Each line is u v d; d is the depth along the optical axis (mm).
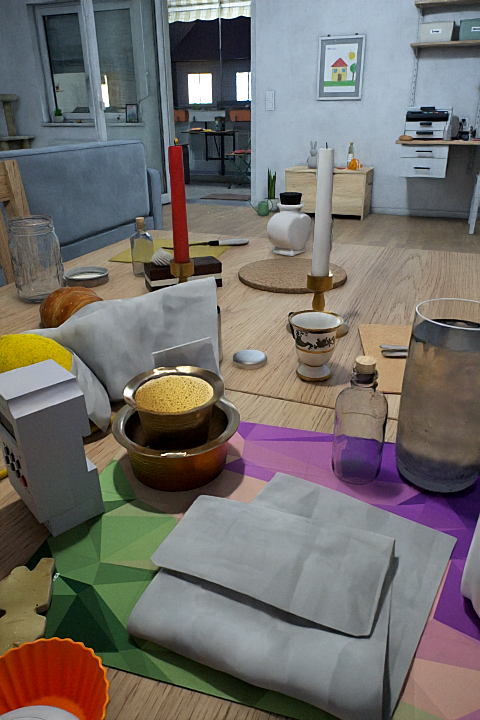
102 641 297
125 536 370
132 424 442
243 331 709
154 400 408
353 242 4360
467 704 263
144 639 298
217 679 276
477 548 289
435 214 5309
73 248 3198
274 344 669
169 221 5267
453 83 4829
